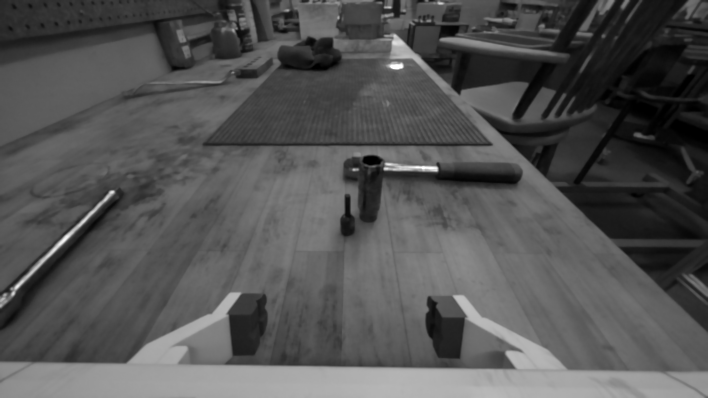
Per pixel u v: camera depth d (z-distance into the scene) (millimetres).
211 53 971
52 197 282
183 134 406
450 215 255
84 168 328
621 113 1302
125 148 370
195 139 391
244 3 1046
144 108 499
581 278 198
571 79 703
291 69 733
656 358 155
